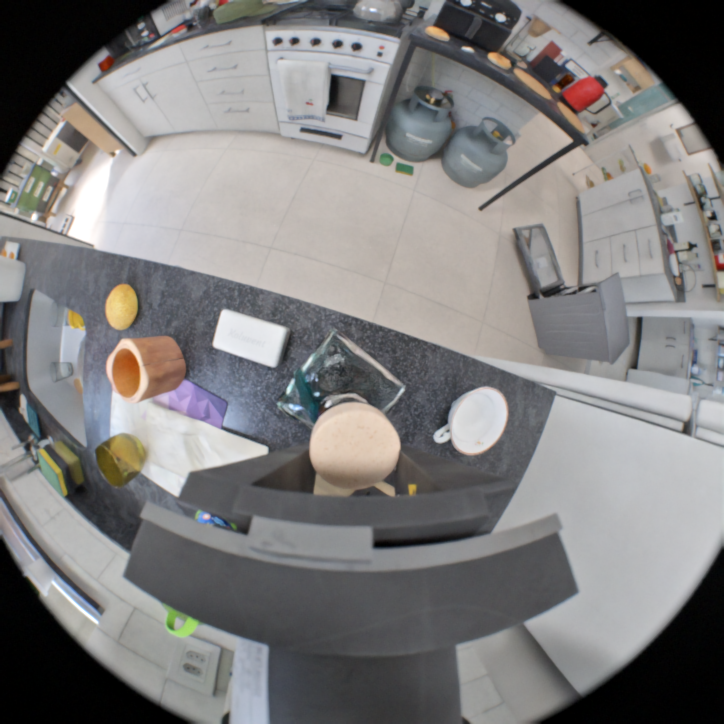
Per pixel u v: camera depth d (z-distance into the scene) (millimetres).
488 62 310
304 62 418
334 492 341
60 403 305
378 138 930
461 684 121
